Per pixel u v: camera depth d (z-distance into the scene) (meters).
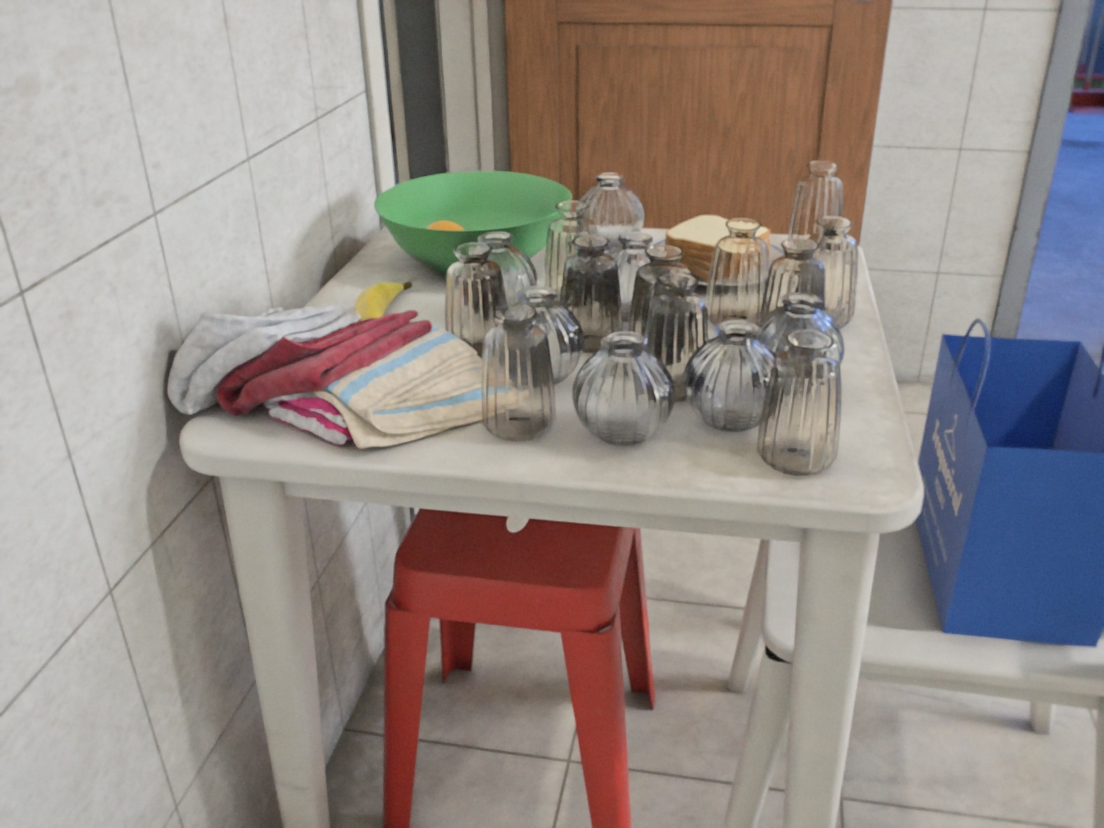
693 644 1.723
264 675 1.105
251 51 1.109
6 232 0.760
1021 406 1.231
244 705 1.220
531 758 1.510
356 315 1.087
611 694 1.209
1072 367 1.198
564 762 1.502
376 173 1.506
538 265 1.344
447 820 1.414
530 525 1.267
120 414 0.924
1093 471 0.971
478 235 1.205
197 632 1.095
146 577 0.987
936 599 1.136
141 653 0.989
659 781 1.468
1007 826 1.387
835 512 0.841
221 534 1.131
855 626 0.933
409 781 1.328
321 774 1.214
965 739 1.526
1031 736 1.529
